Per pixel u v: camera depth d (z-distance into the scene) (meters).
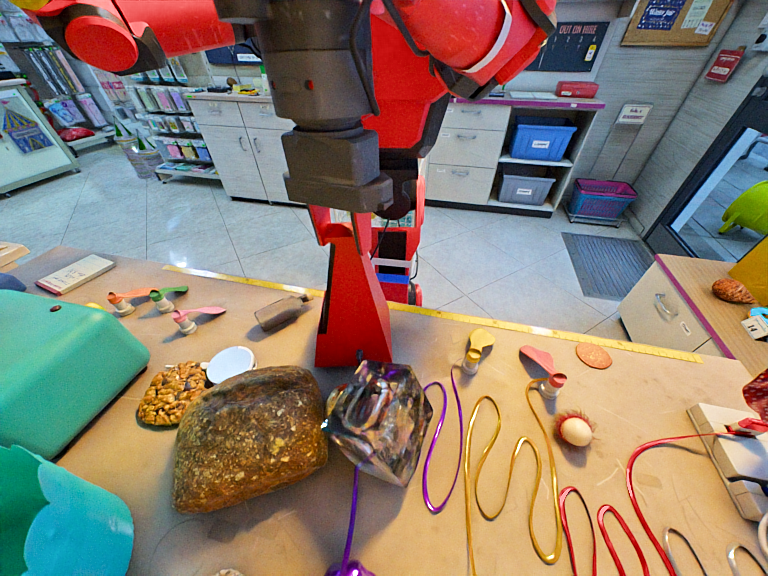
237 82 2.401
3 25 3.155
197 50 0.485
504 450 0.354
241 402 0.309
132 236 2.392
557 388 0.384
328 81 0.209
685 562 0.280
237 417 0.295
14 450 0.250
